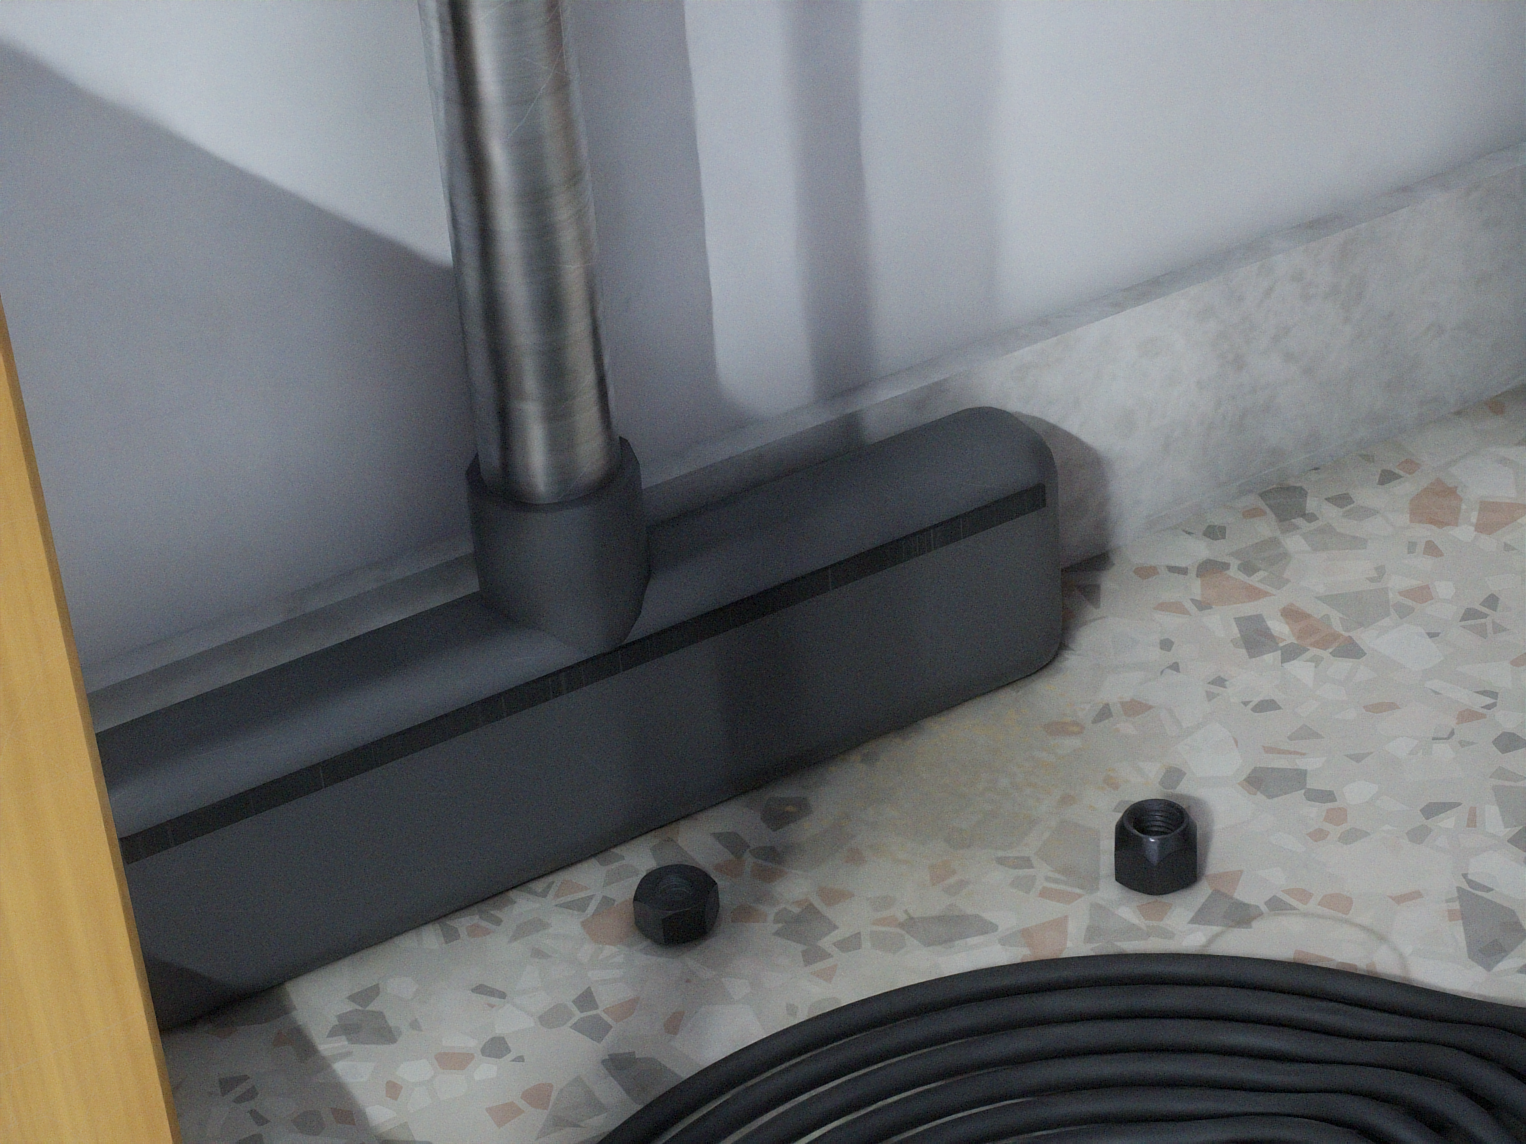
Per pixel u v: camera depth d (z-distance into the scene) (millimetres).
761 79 820
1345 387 953
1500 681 872
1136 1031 763
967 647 863
